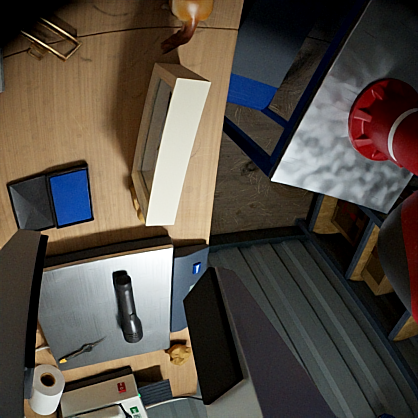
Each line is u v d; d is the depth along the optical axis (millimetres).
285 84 1236
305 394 82
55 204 486
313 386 86
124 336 715
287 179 636
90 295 629
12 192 434
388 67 458
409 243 375
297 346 1547
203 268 743
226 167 1531
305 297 1725
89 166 474
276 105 1323
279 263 1837
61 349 710
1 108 312
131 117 435
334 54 430
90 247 605
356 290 1687
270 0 695
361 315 1725
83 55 312
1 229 477
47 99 344
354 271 1693
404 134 482
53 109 363
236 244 1854
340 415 1370
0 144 359
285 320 1627
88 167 463
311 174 644
